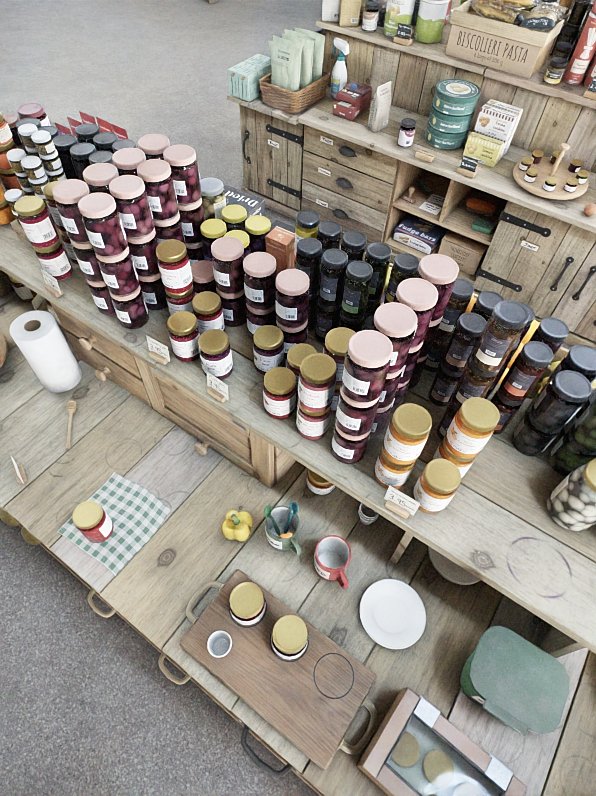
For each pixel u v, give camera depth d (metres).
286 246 1.193
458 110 2.170
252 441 1.170
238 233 1.207
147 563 1.199
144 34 4.661
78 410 1.450
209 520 1.265
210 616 1.106
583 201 2.097
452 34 2.203
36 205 1.181
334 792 0.955
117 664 1.627
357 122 2.450
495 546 0.942
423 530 0.957
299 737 0.980
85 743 1.503
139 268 1.168
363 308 1.087
